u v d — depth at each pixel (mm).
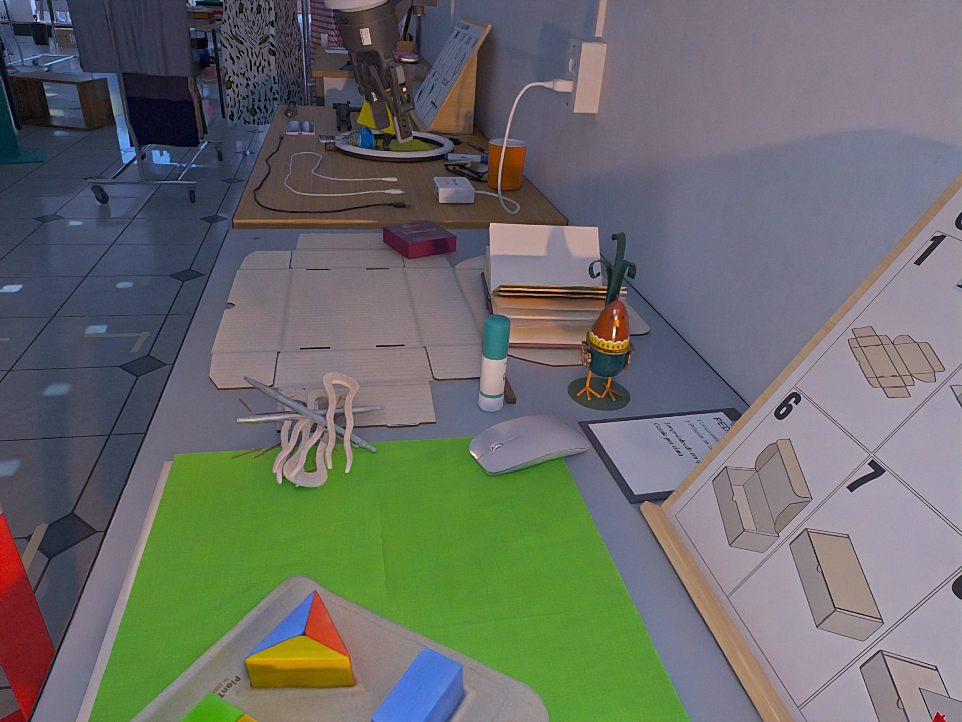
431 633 433
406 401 667
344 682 379
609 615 455
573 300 835
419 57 3086
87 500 1662
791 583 415
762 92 674
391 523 518
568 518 537
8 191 3784
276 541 494
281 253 999
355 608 431
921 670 338
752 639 421
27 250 3045
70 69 8099
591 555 503
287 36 3721
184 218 3571
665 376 752
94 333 2408
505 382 702
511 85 1628
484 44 1901
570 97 1108
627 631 444
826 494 419
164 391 662
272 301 851
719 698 407
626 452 615
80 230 3313
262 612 415
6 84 4954
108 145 4879
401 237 1017
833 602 388
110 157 4584
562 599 464
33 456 1795
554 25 1296
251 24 3810
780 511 442
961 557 343
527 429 601
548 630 441
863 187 549
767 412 483
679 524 509
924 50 487
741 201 716
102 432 1905
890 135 520
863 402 424
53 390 2075
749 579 440
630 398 706
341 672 375
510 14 1612
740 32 706
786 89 638
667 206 878
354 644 407
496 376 645
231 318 802
